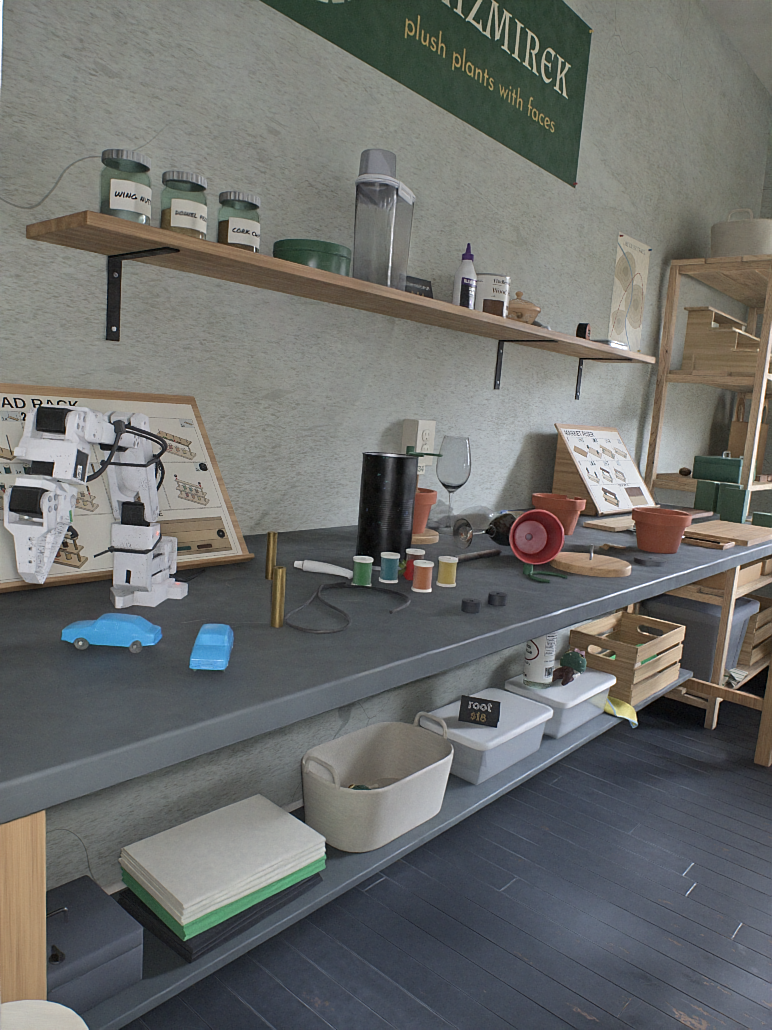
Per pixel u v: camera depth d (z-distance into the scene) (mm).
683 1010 1467
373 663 828
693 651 3021
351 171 1630
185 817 1558
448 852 1953
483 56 1906
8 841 564
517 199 2116
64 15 1137
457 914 1710
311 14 1484
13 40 1090
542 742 2084
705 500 2682
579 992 1497
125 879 1295
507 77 1994
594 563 1437
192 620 932
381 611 1042
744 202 3513
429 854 1938
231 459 1508
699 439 3525
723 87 3121
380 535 1295
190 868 1243
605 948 1632
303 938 1594
